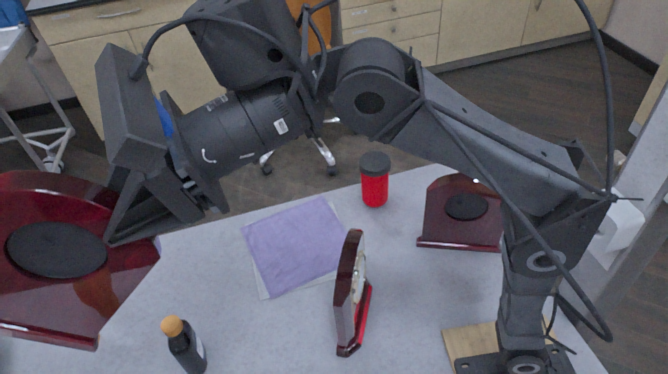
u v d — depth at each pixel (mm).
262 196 2209
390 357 774
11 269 384
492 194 800
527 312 535
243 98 356
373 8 2400
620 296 750
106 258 416
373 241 957
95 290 424
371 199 994
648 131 545
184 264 951
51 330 447
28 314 424
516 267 453
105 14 2043
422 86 336
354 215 1014
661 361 1498
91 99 2296
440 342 786
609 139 354
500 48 2827
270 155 2271
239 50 316
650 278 1724
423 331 803
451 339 779
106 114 305
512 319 557
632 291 1691
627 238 606
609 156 357
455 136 311
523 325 558
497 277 870
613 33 2904
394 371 756
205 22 301
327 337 809
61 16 1996
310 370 768
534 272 456
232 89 345
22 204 345
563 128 2404
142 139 280
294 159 2390
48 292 412
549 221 404
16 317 423
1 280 389
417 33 2582
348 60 347
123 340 835
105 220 374
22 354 829
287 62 326
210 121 353
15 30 1998
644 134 552
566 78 2741
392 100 336
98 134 2441
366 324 821
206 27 304
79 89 2243
